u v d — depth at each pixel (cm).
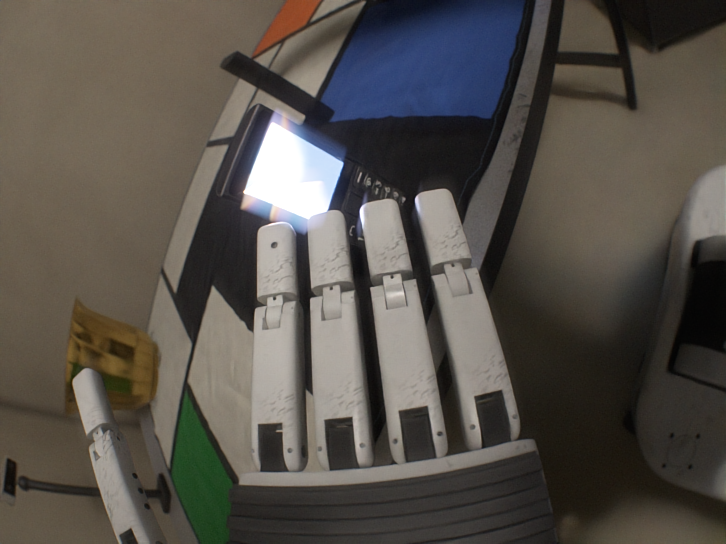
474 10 22.1
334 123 31.8
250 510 6.2
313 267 11.1
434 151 22.0
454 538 5.0
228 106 65.6
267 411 8.7
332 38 38.8
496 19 20.3
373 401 20.5
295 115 38.7
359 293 23.6
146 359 53.7
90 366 43.3
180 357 48.0
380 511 5.8
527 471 5.5
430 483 5.9
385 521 5.5
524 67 18.1
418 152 23.0
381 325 9.6
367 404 8.9
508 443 6.4
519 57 18.4
